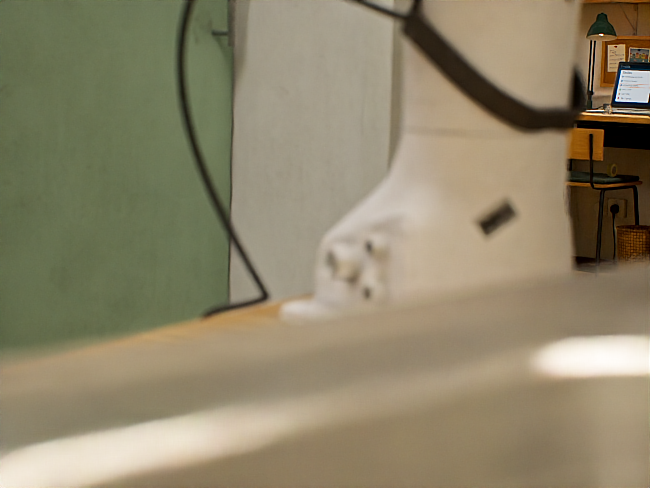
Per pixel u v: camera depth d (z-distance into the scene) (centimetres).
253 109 257.8
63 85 233.3
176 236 253.1
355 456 33.5
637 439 39.7
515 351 39.0
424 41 107.3
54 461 27.8
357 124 244.8
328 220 249.7
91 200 239.3
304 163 251.9
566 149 110.5
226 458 30.6
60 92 233.0
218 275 260.9
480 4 105.5
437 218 107.4
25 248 230.9
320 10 247.8
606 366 39.5
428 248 107.4
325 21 247.3
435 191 108.0
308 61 250.0
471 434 36.5
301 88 251.2
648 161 752.1
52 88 231.9
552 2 106.0
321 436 32.7
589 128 759.5
